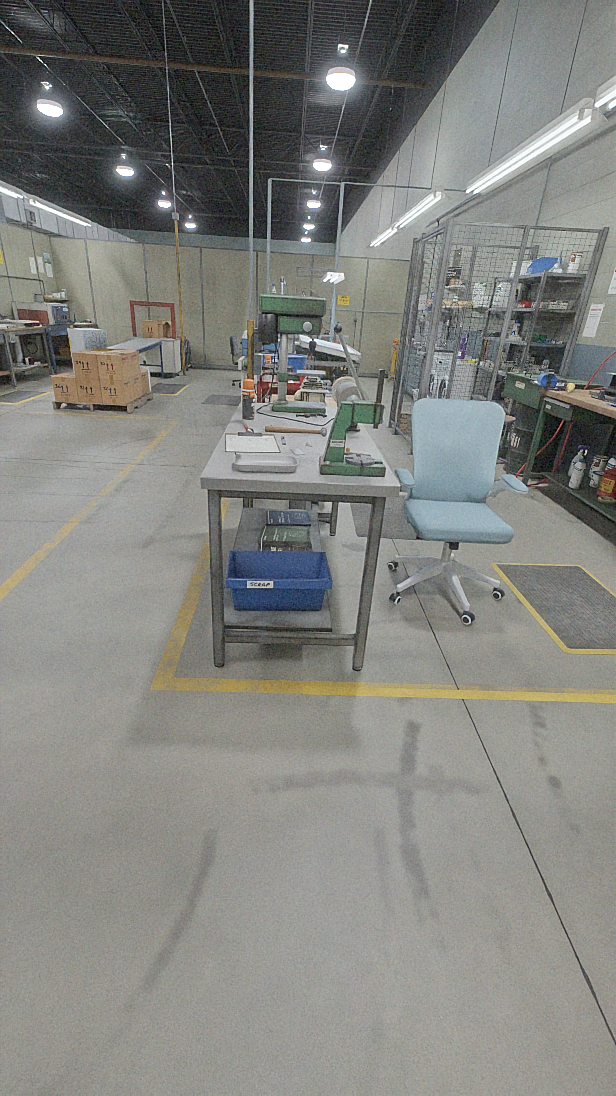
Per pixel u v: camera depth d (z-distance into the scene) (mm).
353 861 1376
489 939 1225
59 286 10775
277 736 1759
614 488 3753
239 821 1464
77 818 1448
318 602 2136
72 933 1190
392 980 1140
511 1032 1072
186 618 2386
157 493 3914
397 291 10953
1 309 8751
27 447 4876
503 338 4913
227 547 3109
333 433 1725
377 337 11368
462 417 2606
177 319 11111
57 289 10801
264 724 1807
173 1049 1018
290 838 1426
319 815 1495
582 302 4778
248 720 1820
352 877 1338
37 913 1225
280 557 2285
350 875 1342
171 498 3832
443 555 2647
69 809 1472
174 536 3213
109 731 1741
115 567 2802
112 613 2391
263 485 1683
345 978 1138
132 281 10758
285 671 2076
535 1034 1071
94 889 1279
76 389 6391
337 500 1748
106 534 3186
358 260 10668
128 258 10564
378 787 1594
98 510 3537
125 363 6411
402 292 10964
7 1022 1044
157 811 1479
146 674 2015
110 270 10657
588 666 2219
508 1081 1005
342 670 2101
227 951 1172
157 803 1503
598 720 1920
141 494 3875
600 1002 1128
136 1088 968
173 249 10506
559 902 1312
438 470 2654
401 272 10788
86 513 3477
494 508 4016
